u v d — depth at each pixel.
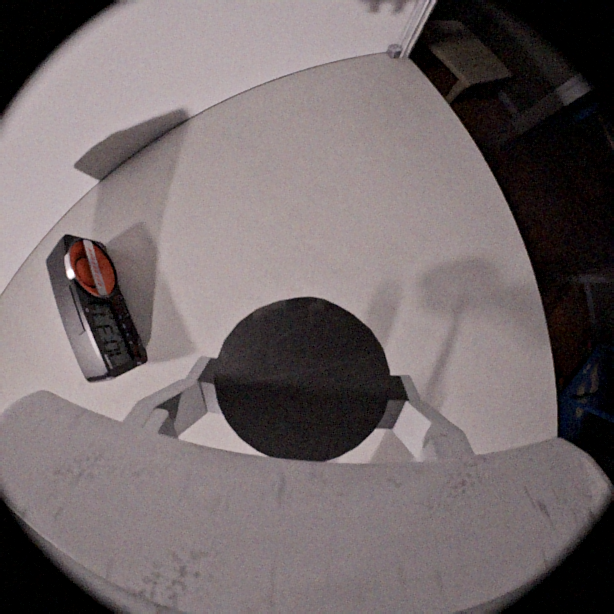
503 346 0.309
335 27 0.199
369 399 0.077
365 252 0.290
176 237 0.278
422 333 0.300
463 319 0.302
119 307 0.261
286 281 0.288
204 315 0.286
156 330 0.285
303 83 0.270
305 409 0.078
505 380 0.313
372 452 0.309
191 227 0.278
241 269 0.285
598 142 1.048
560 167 1.042
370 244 0.290
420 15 0.177
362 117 0.277
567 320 1.111
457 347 0.304
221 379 0.079
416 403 0.081
